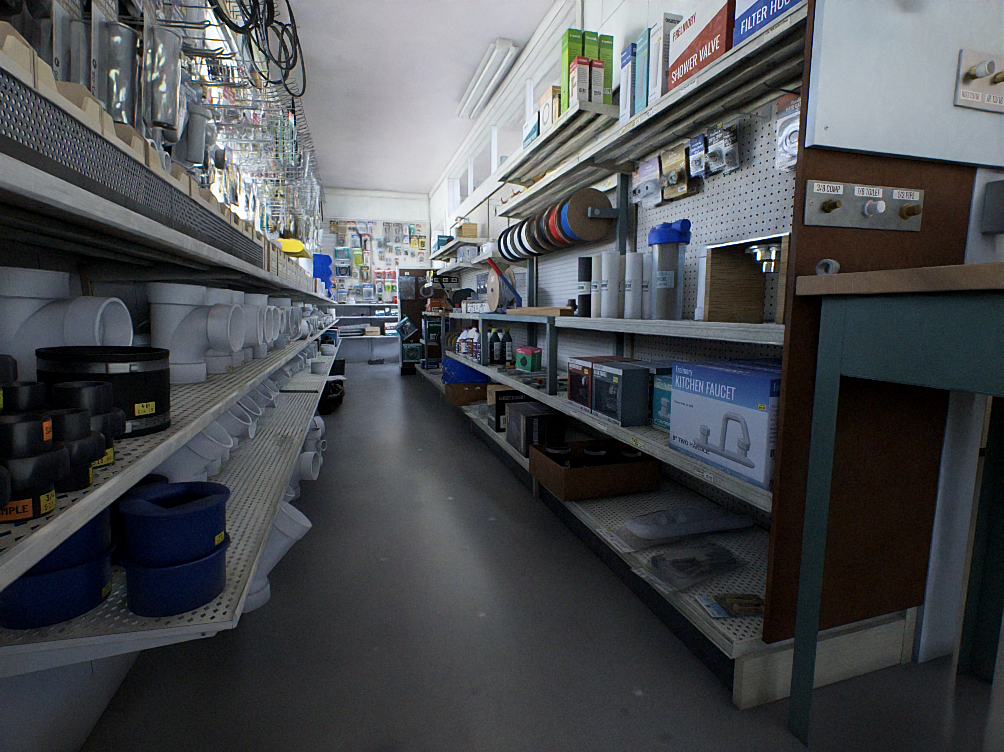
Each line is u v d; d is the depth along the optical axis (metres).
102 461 0.481
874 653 1.124
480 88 3.936
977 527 1.074
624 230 2.163
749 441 1.056
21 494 0.357
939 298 0.695
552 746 0.946
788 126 1.330
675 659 1.177
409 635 1.270
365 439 3.181
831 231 0.920
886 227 0.953
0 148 0.322
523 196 2.710
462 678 1.121
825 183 0.896
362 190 7.419
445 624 1.313
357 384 5.505
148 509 0.704
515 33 3.236
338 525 1.918
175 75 0.837
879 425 1.023
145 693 1.083
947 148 0.952
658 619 1.328
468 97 4.103
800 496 0.983
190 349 0.984
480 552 1.699
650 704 1.044
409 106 4.393
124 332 0.775
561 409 1.990
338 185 7.180
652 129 1.675
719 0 1.269
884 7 0.865
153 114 0.827
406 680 1.116
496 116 4.226
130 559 0.707
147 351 0.668
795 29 1.122
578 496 1.751
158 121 0.852
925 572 1.127
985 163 0.987
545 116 2.409
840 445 0.998
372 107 4.409
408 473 2.519
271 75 3.795
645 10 2.073
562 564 1.616
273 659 1.186
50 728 0.862
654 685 1.097
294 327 1.914
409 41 3.325
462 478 2.440
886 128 0.901
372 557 1.669
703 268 1.544
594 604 1.397
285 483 1.247
